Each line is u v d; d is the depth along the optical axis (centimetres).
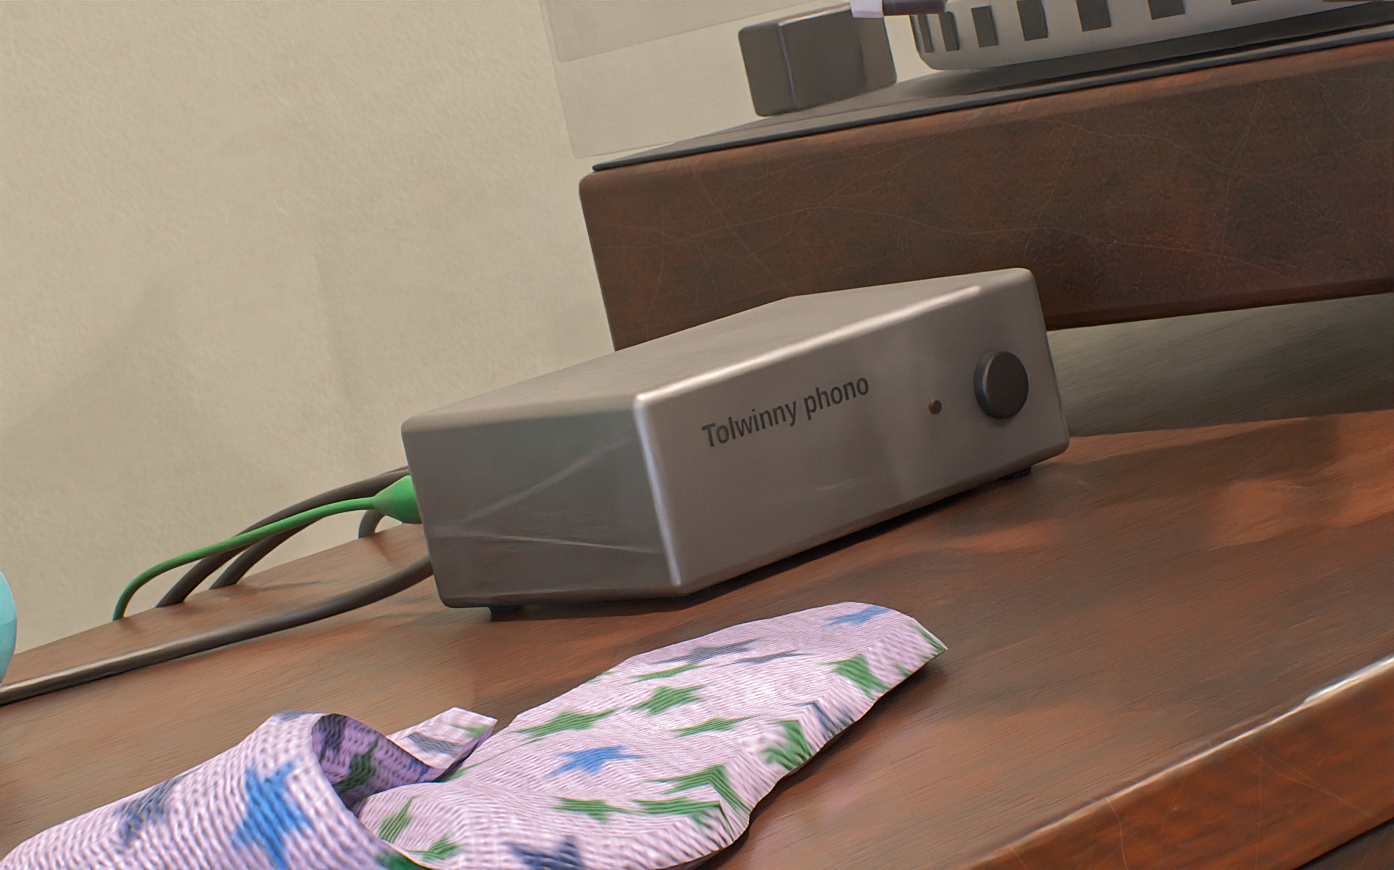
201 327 97.7
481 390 103.4
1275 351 91.5
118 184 96.4
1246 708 55.6
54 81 95.3
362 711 71.3
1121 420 86.1
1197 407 85.5
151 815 52.8
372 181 101.5
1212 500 73.3
